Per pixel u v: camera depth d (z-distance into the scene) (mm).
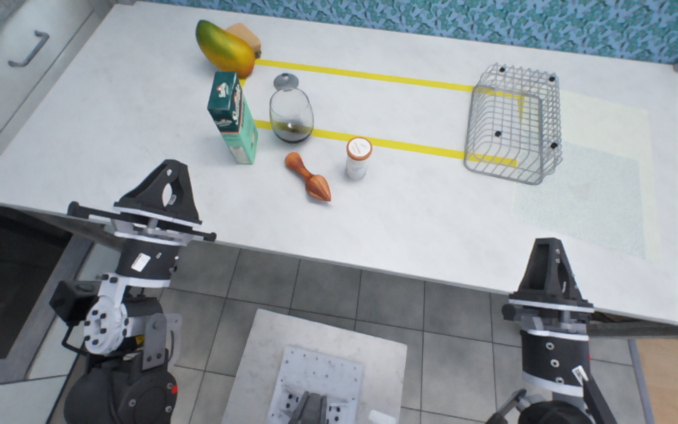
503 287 552
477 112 665
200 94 742
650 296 546
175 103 730
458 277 559
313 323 831
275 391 756
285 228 598
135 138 687
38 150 672
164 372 315
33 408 991
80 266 1181
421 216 610
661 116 719
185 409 1146
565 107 729
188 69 778
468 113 721
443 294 1326
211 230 595
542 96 743
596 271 565
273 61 790
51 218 756
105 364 299
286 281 1347
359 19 827
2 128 796
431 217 609
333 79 765
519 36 793
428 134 695
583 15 722
